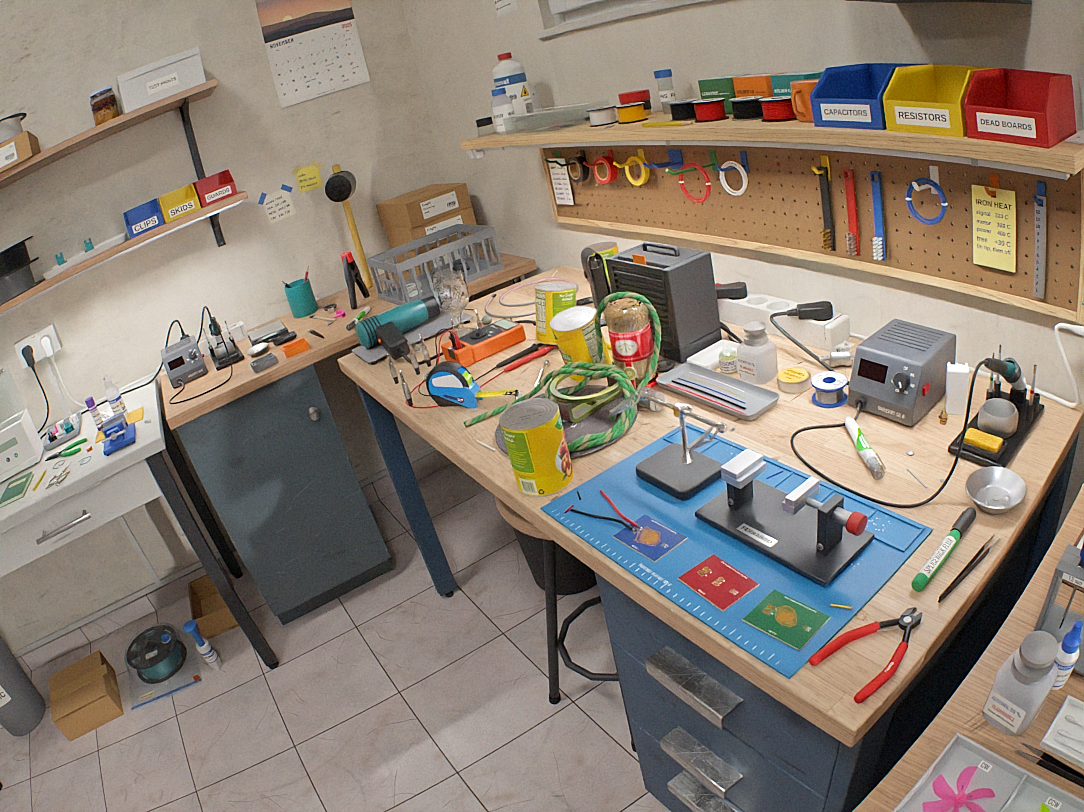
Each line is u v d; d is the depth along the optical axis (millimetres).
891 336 864
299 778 1310
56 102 1427
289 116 1857
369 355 1451
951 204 818
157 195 1699
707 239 1290
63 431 1539
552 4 1378
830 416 886
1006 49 646
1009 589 807
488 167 1928
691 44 1119
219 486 1573
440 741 1376
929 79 724
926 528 642
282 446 1646
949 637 565
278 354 1654
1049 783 326
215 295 1883
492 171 1918
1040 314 774
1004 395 793
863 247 990
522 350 1321
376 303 1848
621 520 782
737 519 727
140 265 1725
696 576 677
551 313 1258
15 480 1301
